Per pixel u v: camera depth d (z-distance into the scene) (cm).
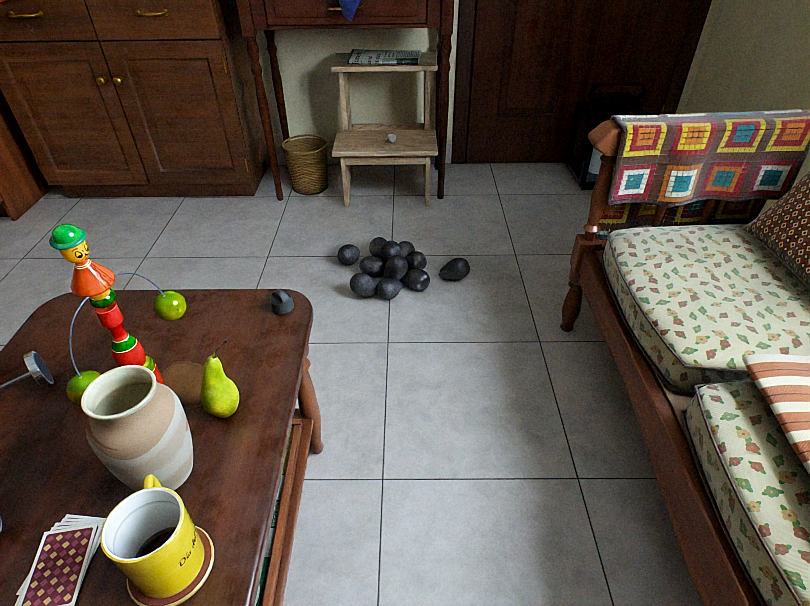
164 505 59.1
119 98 191.7
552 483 117.8
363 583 101.8
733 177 121.1
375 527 110.4
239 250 191.0
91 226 205.0
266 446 73.3
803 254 105.2
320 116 230.4
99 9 172.5
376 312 163.6
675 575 102.3
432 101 226.1
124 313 95.6
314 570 103.8
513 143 237.0
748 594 72.1
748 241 119.6
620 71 217.1
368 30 208.2
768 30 175.0
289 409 78.5
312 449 123.2
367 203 216.5
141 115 195.3
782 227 111.5
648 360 104.2
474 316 161.7
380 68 195.1
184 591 58.0
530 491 116.4
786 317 99.8
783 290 106.7
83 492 68.2
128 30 176.6
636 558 104.9
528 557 105.3
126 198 222.1
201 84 188.0
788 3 165.7
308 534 109.4
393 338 154.6
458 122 231.2
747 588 72.7
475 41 209.7
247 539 63.2
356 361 147.5
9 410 78.7
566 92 222.5
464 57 213.9
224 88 188.8
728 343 95.0
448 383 140.9
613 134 114.9
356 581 102.1
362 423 131.1
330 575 103.1
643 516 111.6
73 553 61.6
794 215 109.6
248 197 221.6
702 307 102.3
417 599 99.5
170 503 58.6
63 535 63.3
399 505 114.2
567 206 212.8
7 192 204.1
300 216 209.0
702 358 93.8
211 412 74.3
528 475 119.5
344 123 210.6
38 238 198.7
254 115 216.7
